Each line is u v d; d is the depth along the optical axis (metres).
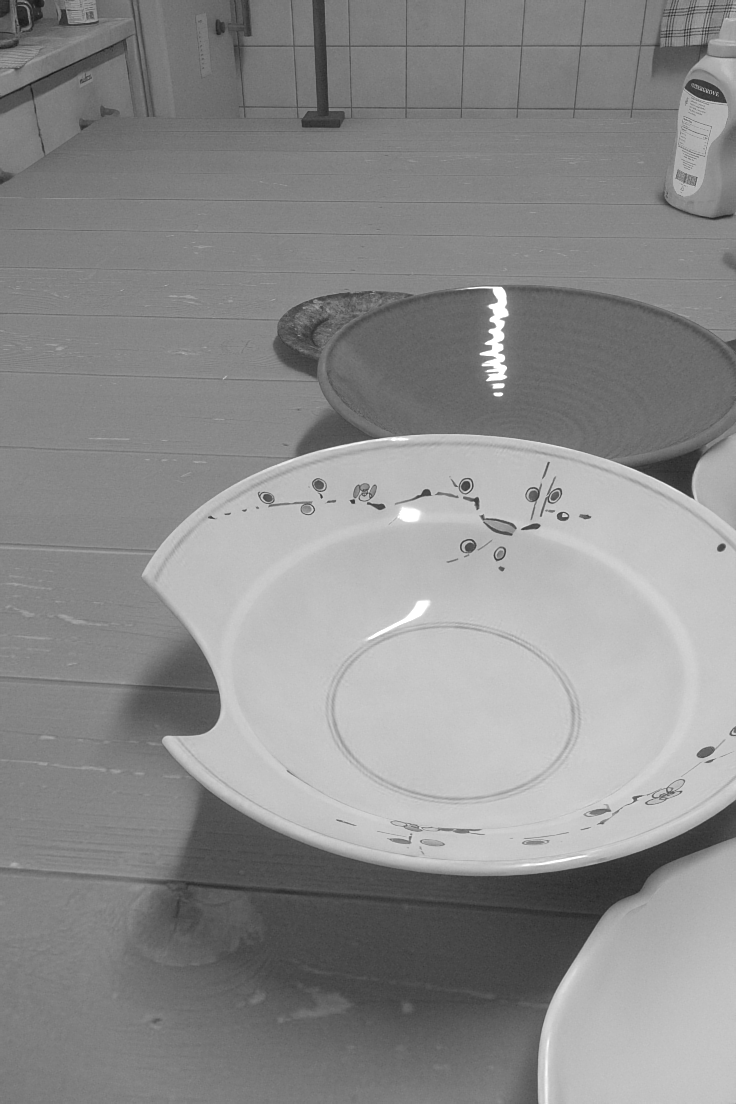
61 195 1.195
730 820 0.405
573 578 0.478
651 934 0.326
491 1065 0.325
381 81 2.576
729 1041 0.319
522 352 0.707
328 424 0.697
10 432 0.696
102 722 0.458
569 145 1.355
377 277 0.941
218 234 1.059
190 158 1.334
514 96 2.557
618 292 0.897
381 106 2.612
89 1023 0.339
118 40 1.852
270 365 0.781
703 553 0.441
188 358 0.794
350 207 1.132
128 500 0.618
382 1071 0.324
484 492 0.504
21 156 1.544
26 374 0.775
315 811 0.337
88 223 1.099
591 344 0.696
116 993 0.348
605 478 0.486
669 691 0.408
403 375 0.675
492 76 2.535
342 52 2.546
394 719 0.435
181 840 0.402
